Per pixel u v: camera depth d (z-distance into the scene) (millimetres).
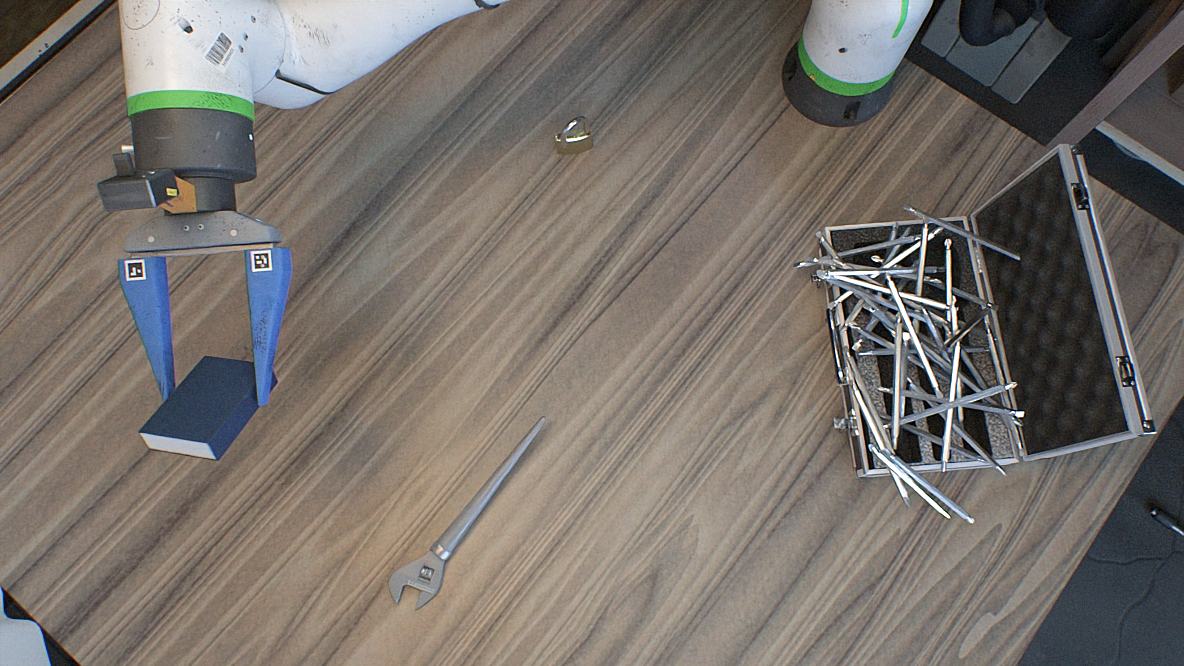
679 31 1239
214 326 1120
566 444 1072
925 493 1017
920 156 1180
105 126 1204
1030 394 1001
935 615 1012
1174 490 1928
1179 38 1491
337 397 1092
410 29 828
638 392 1090
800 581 1024
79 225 1162
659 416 1081
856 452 1047
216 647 1008
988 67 2166
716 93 1210
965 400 986
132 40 723
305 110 1208
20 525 1050
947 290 1047
